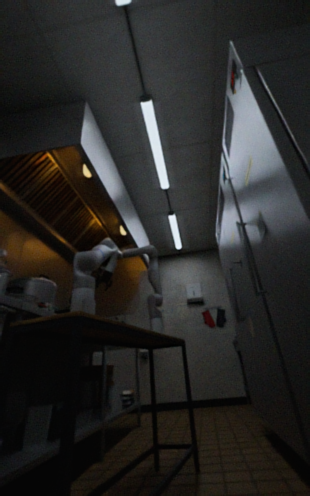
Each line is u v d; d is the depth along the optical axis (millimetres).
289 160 843
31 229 2543
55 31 1711
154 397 1725
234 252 1987
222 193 2202
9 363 802
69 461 617
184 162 2895
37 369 2200
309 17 1761
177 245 4641
